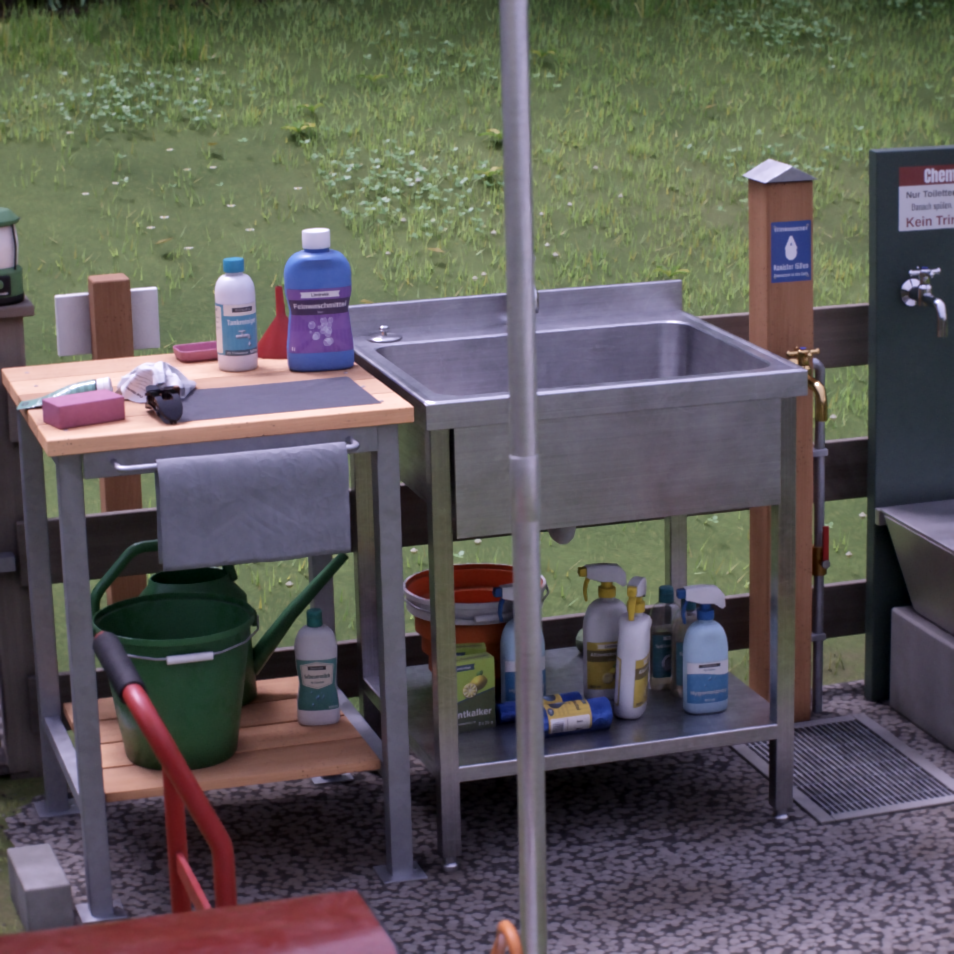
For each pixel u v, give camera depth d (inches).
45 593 192.46
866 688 216.53
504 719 189.96
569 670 201.88
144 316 220.52
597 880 181.68
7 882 183.70
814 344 213.08
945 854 183.73
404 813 182.13
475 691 188.74
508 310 91.67
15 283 194.48
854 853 184.65
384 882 182.07
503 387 197.57
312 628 187.47
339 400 176.50
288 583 226.28
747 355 188.29
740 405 181.38
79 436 168.67
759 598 209.83
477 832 191.00
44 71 327.95
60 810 196.55
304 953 77.46
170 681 177.92
